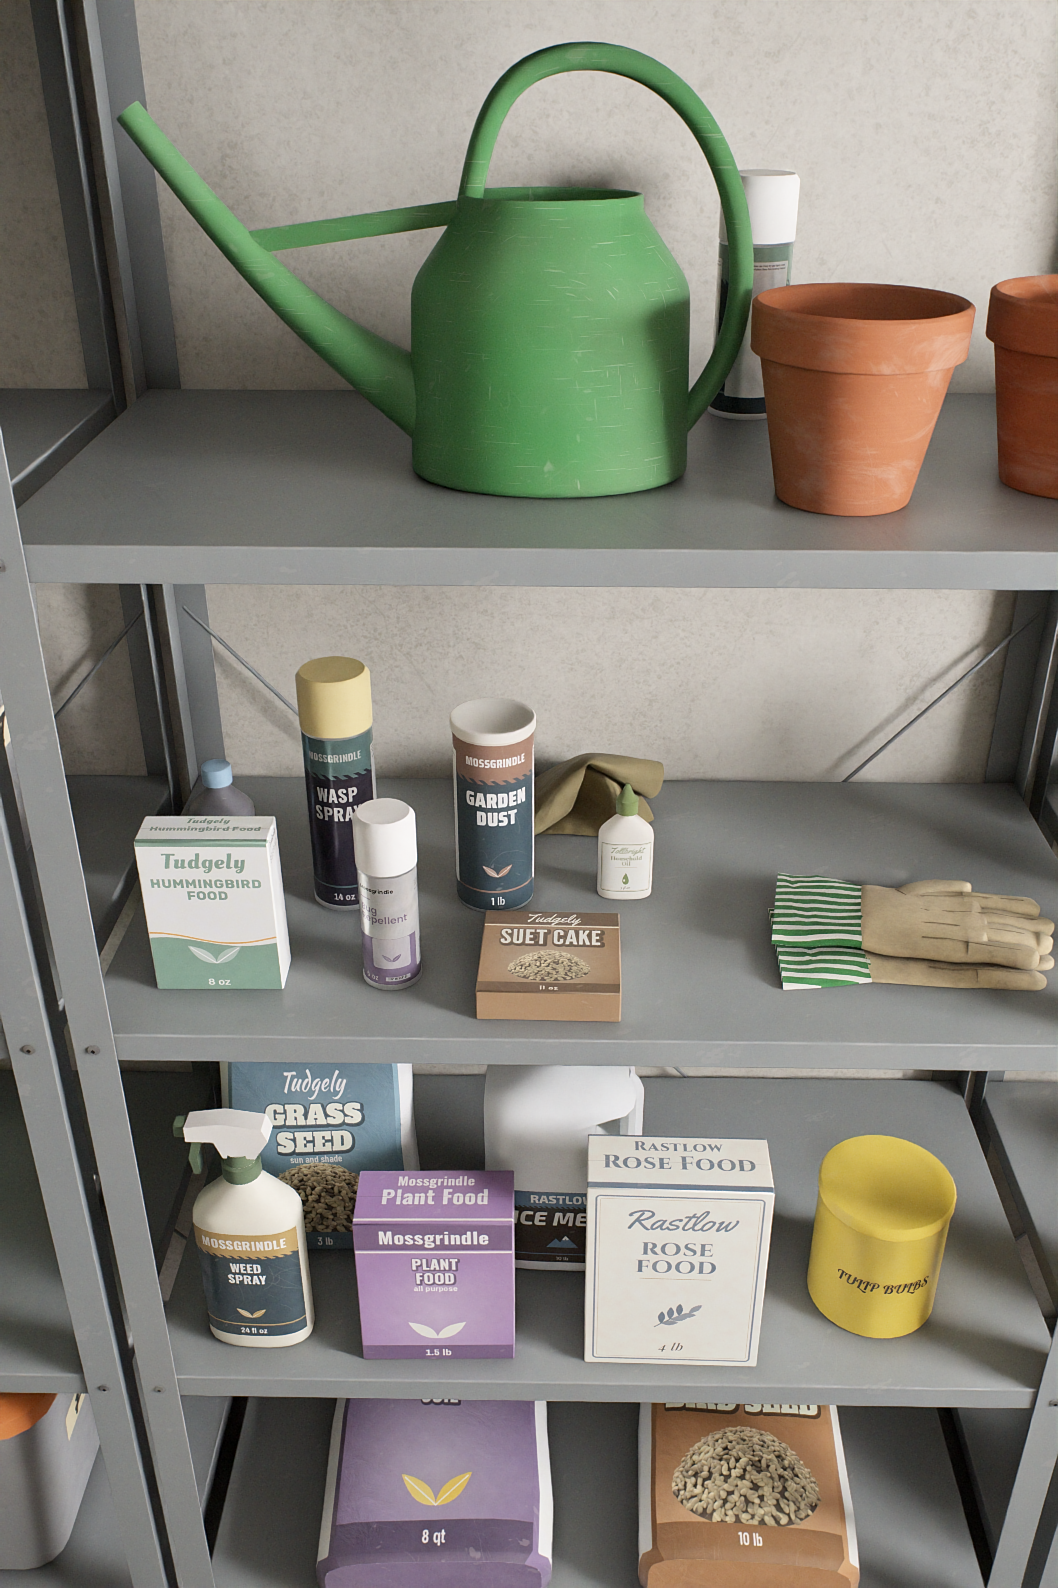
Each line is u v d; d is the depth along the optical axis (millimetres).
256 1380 1381
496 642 1504
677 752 1565
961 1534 1689
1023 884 1376
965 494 1068
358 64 1238
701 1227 1300
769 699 1531
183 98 1253
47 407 1297
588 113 1254
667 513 1027
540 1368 1390
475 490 1062
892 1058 1171
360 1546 1578
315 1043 1174
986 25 1215
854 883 1377
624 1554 1666
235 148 1273
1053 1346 1333
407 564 967
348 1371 1387
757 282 1202
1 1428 1464
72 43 1210
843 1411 1836
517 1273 1494
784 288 1040
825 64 1232
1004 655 1501
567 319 992
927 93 1241
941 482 1095
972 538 979
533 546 964
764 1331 1429
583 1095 1394
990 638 1492
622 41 1226
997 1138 1684
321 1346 1412
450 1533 1589
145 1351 1359
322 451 1169
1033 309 988
